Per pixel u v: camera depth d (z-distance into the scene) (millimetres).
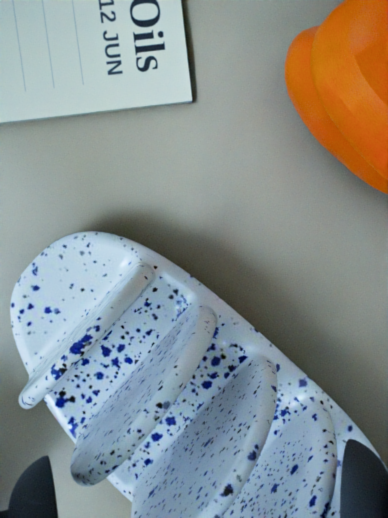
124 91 207
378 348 221
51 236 216
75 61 206
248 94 212
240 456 142
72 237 197
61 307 201
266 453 202
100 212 215
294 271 218
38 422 223
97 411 201
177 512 149
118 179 214
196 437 187
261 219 216
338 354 221
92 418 199
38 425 223
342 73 153
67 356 146
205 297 198
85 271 200
